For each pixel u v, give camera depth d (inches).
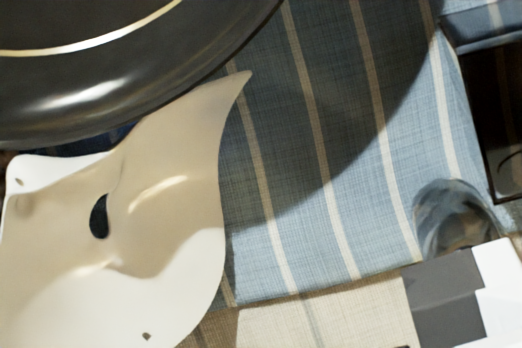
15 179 24.15
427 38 27.37
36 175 24.02
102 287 27.06
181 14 26.60
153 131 26.40
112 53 26.79
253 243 28.63
